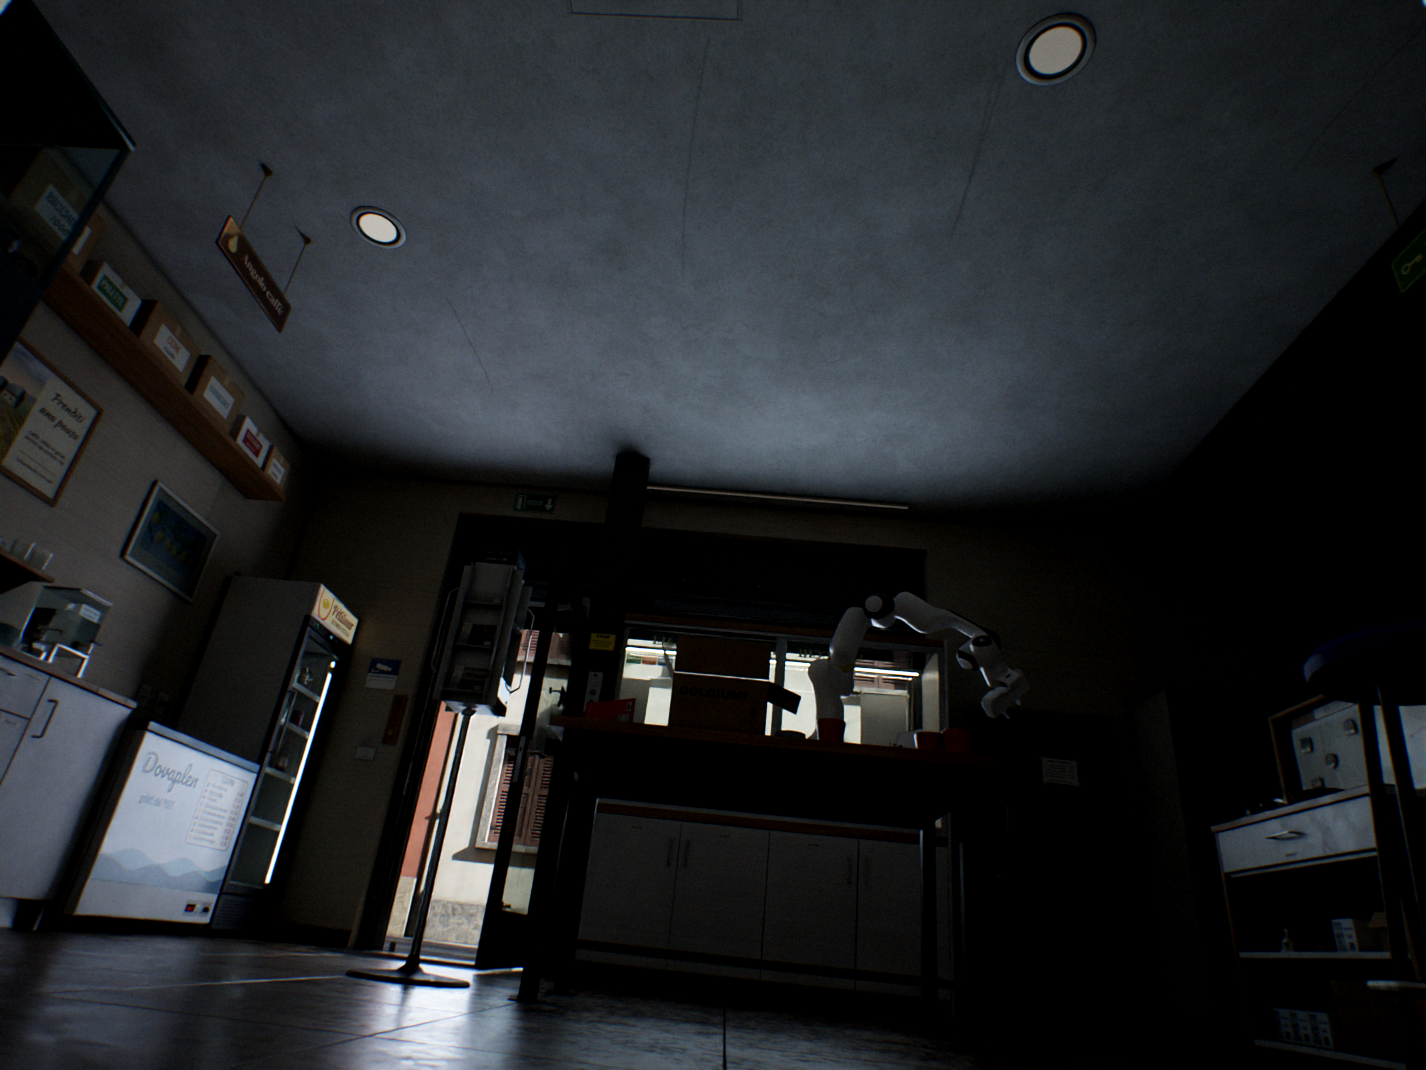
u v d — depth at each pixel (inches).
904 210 139.82
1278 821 118.77
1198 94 116.61
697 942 167.23
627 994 138.34
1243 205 131.98
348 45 122.67
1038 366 171.39
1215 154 124.57
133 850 142.49
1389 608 218.14
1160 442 190.23
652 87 124.19
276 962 116.17
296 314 179.88
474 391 199.43
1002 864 188.04
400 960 159.05
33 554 146.18
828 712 125.04
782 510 234.19
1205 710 187.90
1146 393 175.42
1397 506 203.69
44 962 79.85
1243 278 145.16
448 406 206.25
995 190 134.37
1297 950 119.94
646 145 133.42
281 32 121.83
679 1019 99.44
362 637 219.32
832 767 111.73
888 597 127.45
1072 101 119.46
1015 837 190.58
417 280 166.75
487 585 134.32
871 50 115.82
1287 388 161.74
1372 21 105.96
